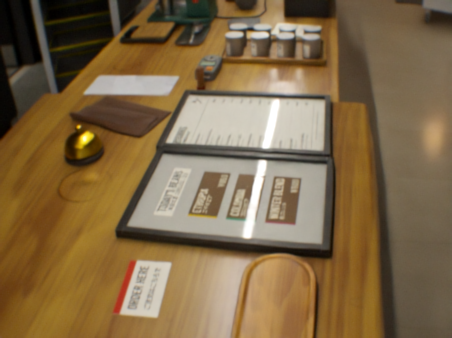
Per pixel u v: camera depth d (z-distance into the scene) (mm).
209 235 739
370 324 613
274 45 1481
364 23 4227
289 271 680
